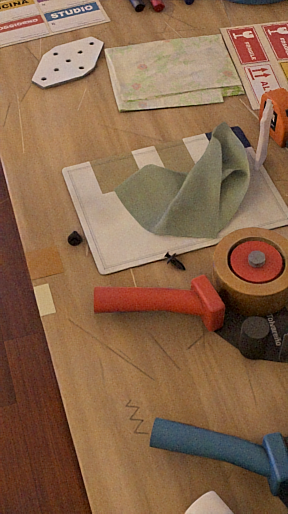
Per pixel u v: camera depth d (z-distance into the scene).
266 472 0.852
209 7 1.434
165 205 1.129
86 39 1.369
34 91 1.296
